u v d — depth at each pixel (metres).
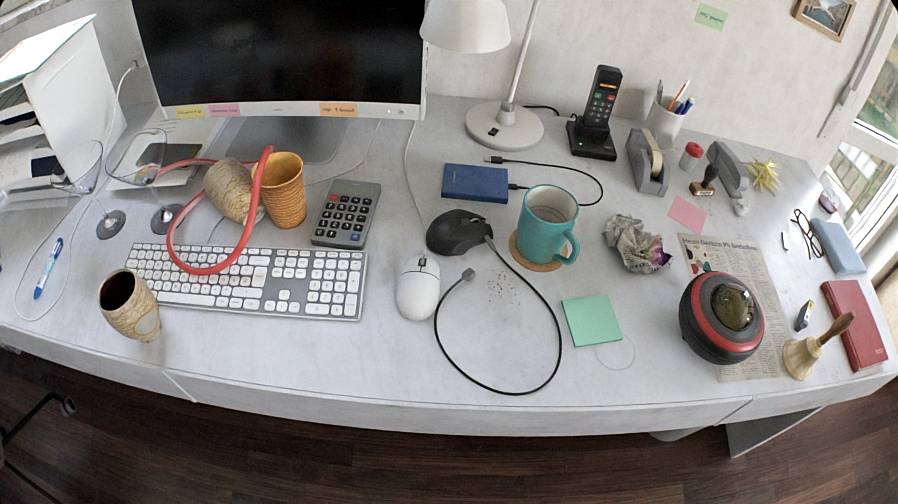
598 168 0.849
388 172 0.800
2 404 1.047
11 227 0.668
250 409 0.625
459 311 0.637
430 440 1.245
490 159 0.829
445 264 0.685
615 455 1.230
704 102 0.914
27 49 0.557
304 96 0.751
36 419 1.062
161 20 0.599
